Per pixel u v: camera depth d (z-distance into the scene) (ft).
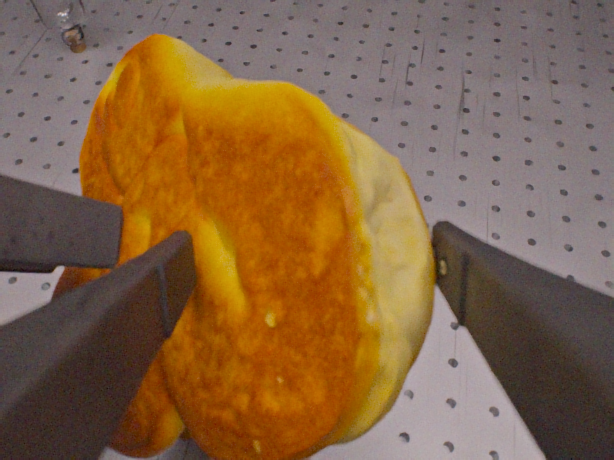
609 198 1.283
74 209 0.397
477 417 1.003
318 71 1.560
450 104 1.473
